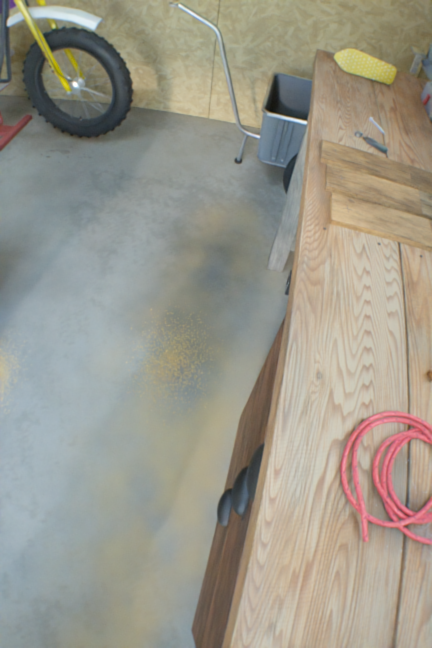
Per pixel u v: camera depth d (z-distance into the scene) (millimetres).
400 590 315
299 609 302
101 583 1014
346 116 760
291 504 355
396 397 423
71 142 2117
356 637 288
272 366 771
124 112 1889
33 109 2320
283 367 438
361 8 1591
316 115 747
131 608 984
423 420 399
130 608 983
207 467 1234
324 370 435
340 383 428
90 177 1948
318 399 416
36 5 1868
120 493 1166
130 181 1946
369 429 396
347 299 492
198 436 1287
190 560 1074
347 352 450
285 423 399
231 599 505
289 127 1613
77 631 931
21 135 2146
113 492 1166
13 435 1229
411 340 466
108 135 2170
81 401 1318
